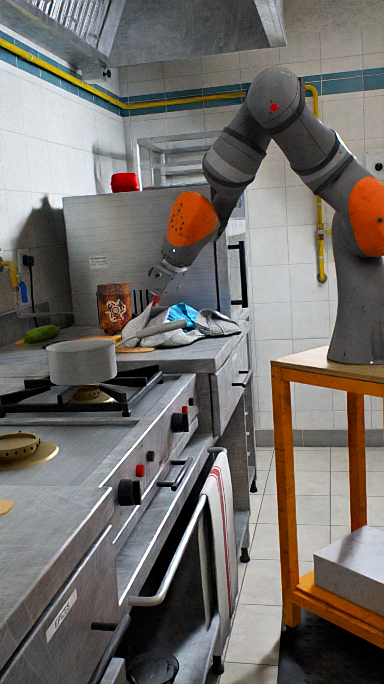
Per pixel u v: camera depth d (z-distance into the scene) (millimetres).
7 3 2066
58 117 2725
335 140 1674
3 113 2263
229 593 1584
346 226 1743
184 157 3551
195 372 1754
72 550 773
